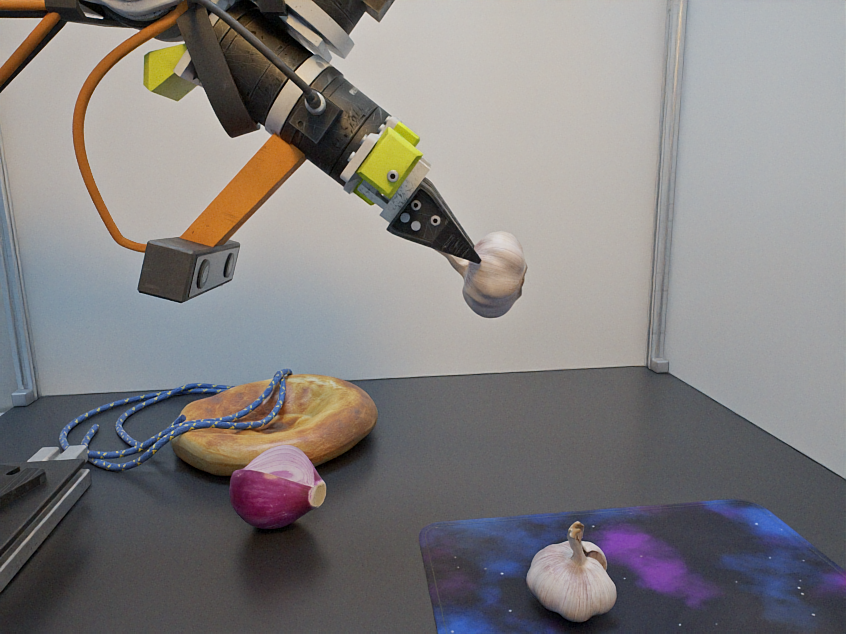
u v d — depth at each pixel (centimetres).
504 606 43.1
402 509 56.1
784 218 67.4
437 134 86.0
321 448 62.0
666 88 86.8
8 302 81.9
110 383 87.7
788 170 66.5
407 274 89.5
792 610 42.3
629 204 91.3
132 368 87.6
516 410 79.3
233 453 60.1
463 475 62.3
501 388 87.6
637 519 53.7
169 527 53.7
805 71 63.5
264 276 87.1
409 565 48.0
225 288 86.8
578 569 40.9
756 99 71.2
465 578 46.1
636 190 91.0
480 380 91.1
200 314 87.2
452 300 91.1
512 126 87.0
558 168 89.0
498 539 51.0
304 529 53.1
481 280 41.1
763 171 70.5
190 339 87.7
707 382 83.4
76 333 85.7
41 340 85.3
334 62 82.4
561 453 66.9
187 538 52.0
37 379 85.7
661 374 92.7
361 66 82.9
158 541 51.6
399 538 51.6
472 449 68.2
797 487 59.1
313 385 75.4
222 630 41.3
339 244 87.5
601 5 85.0
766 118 69.6
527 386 88.2
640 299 94.6
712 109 79.8
